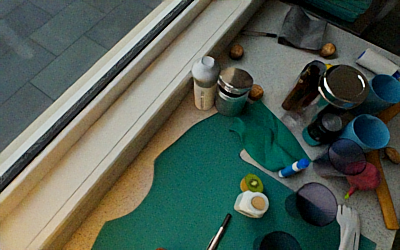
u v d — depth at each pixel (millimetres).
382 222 514
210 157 570
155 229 503
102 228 503
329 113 509
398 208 527
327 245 493
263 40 728
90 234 500
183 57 566
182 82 540
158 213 516
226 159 569
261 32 726
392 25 1406
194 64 490
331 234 502
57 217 416
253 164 567
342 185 548
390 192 542
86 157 462
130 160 551
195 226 507
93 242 493
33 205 424
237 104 553
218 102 582
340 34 743
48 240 404
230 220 512
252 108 624
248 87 517
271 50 712
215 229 505
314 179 553
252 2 658
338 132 504
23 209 421
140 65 524
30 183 425
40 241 399
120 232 500
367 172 491
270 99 641
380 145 488
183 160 566
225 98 535
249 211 437
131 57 507
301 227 508
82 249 488
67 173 449
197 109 626
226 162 566
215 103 629
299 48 717
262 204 406
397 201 533
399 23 1373
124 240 494
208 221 511
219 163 565
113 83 485
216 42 590
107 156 463
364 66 673
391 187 546
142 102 514
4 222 411
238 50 667
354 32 815
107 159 461
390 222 502
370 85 531
